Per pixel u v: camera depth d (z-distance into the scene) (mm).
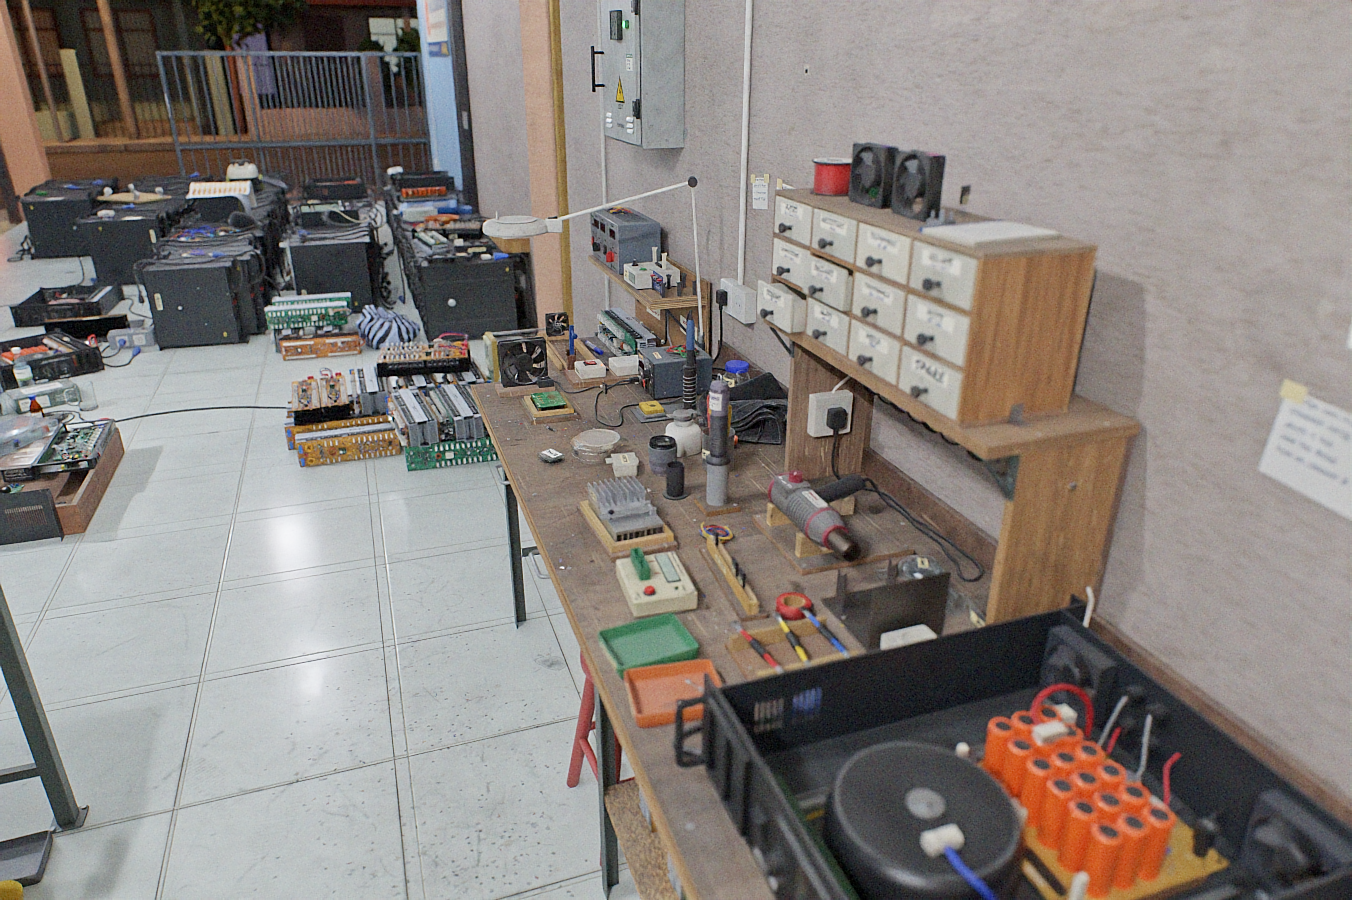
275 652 2691
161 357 5266
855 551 1571
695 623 1475
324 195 7538
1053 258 1193
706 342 2838
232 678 2579
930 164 1325
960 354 1221
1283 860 960
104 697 2501
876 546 1683
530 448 2123
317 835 2065
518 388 2457
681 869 1032
